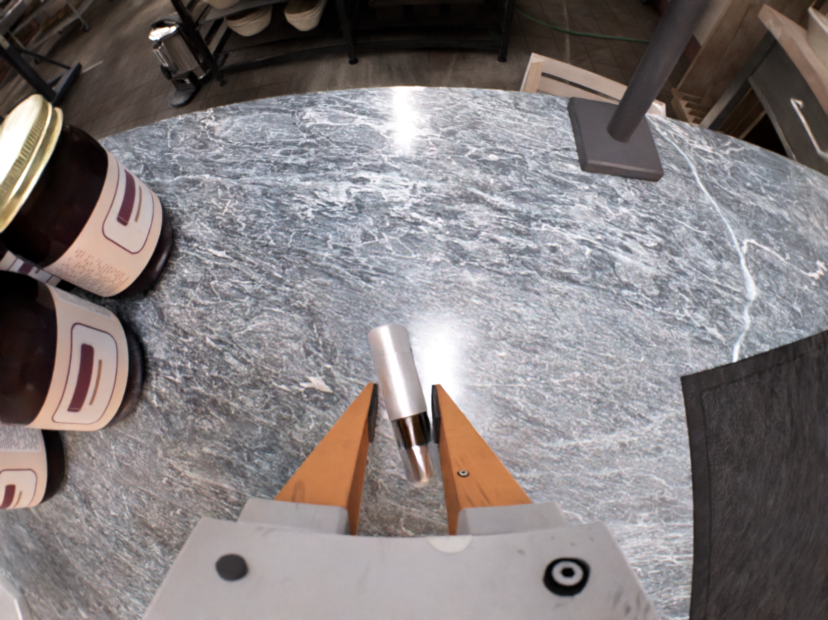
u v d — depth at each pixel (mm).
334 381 196
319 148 233
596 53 1417
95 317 160
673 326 193
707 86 1159
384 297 206
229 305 210
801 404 169
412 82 1384
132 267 182
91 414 152
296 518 79
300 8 1275
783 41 385
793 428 166
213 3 1080
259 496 183
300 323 205
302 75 1436
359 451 121
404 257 211
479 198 218
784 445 164
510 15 1152
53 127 104
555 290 202
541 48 1425
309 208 222
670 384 186
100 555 172
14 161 87
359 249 213
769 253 201
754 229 206
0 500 118
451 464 112
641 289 200
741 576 145
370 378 196
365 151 230
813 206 209
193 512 181
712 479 166
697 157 222
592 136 213
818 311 187
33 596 156
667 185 216
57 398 125
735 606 139
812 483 153
